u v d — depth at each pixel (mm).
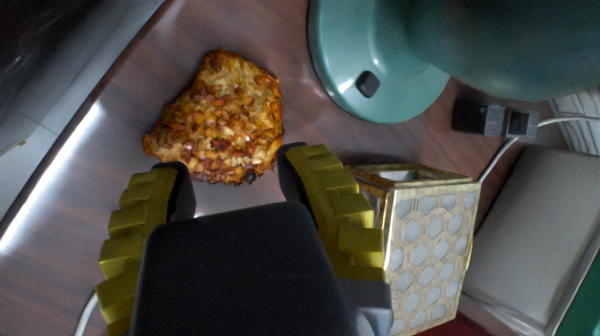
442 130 287
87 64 747
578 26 112
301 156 133
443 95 280
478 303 360
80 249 175
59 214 167
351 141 245
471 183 224
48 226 165
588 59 118
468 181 229
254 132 188
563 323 244
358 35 206
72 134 163
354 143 246
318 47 204
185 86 185
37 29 237
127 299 78
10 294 161
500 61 137
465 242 242
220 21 186
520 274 287
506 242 312
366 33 207
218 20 186
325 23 200
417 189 200
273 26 201
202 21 182
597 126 351
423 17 172
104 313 76
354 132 244
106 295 79
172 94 182
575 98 338
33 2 191
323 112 229
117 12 581
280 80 210
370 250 88
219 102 175
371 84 214
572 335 236
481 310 382
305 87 219
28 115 465
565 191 298
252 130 189
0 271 157
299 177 123
